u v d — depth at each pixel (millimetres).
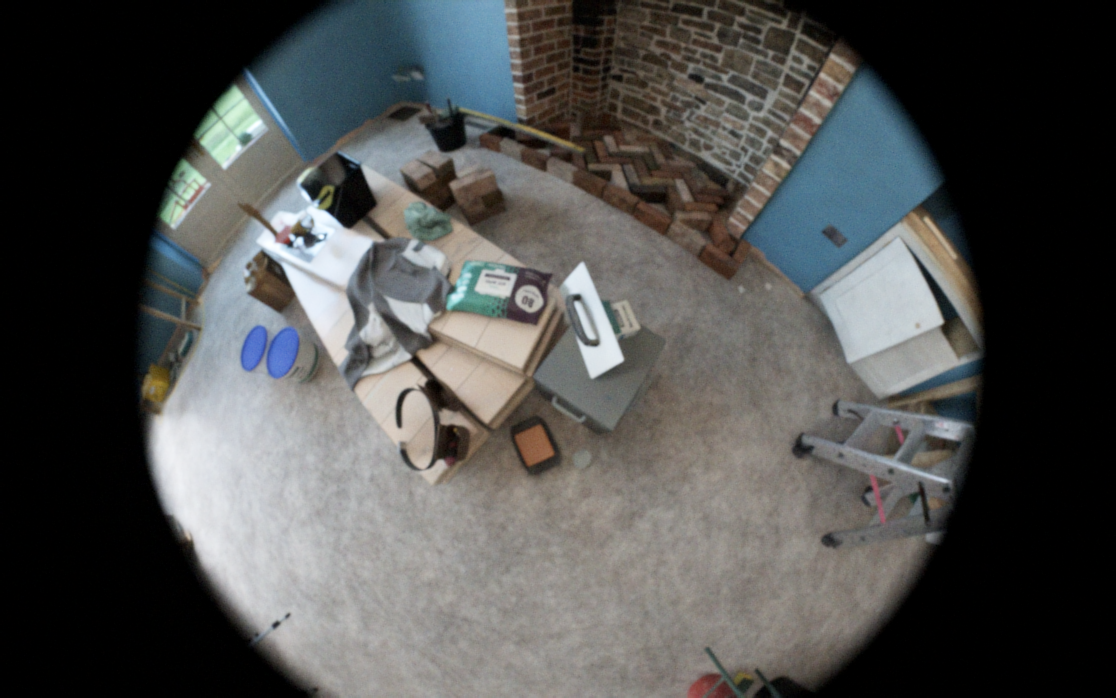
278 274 1290
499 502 1078
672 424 1172
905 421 698
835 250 993
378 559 970
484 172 1309
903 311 725
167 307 1196
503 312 888
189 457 1030
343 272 1037
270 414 1177
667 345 1288
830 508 985
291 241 1136
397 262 1004
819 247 1060
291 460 1100
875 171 583
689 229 1386
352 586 907
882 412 825
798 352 1269
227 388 1223
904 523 492
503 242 1489
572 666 813
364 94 1838
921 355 805
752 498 1047
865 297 933
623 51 1355
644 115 1770
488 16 1003
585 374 880
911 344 838
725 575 935
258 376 1253
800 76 804
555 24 1123
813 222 996
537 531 1039
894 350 943
